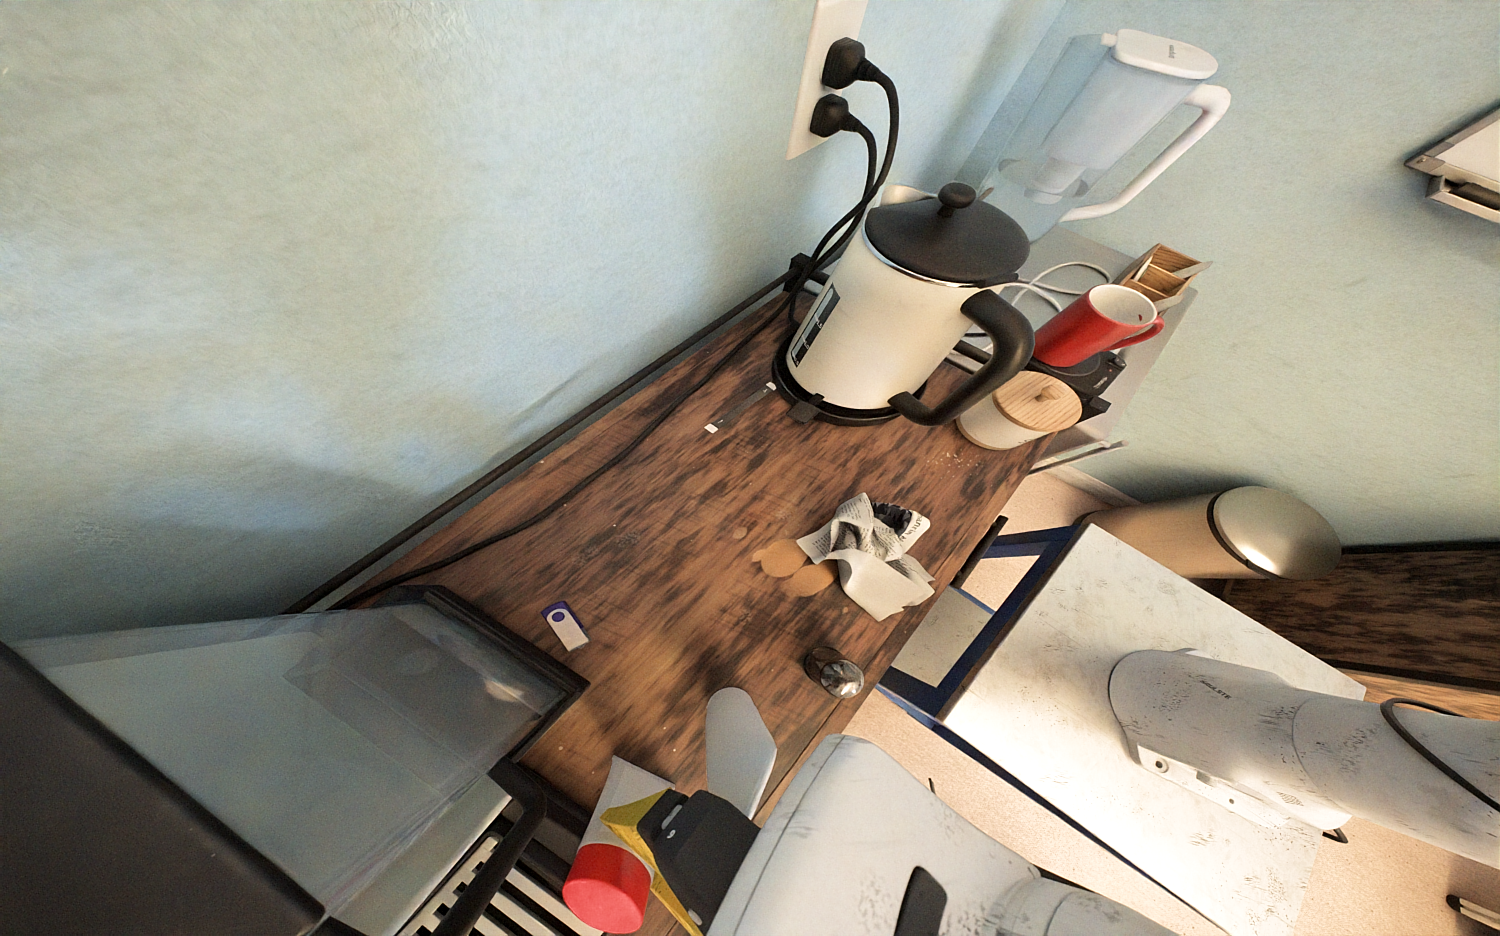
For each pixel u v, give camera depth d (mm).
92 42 115
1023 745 425
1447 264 598
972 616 897
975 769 1043
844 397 409
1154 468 1191
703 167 317
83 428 173
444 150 191
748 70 281
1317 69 523
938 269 259
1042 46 630
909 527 392
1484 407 706
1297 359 790
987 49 517
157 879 100
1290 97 551
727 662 343
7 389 150
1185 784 416
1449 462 798
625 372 464
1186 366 909
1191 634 492
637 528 383
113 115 125
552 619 336
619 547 374
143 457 195
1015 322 263
